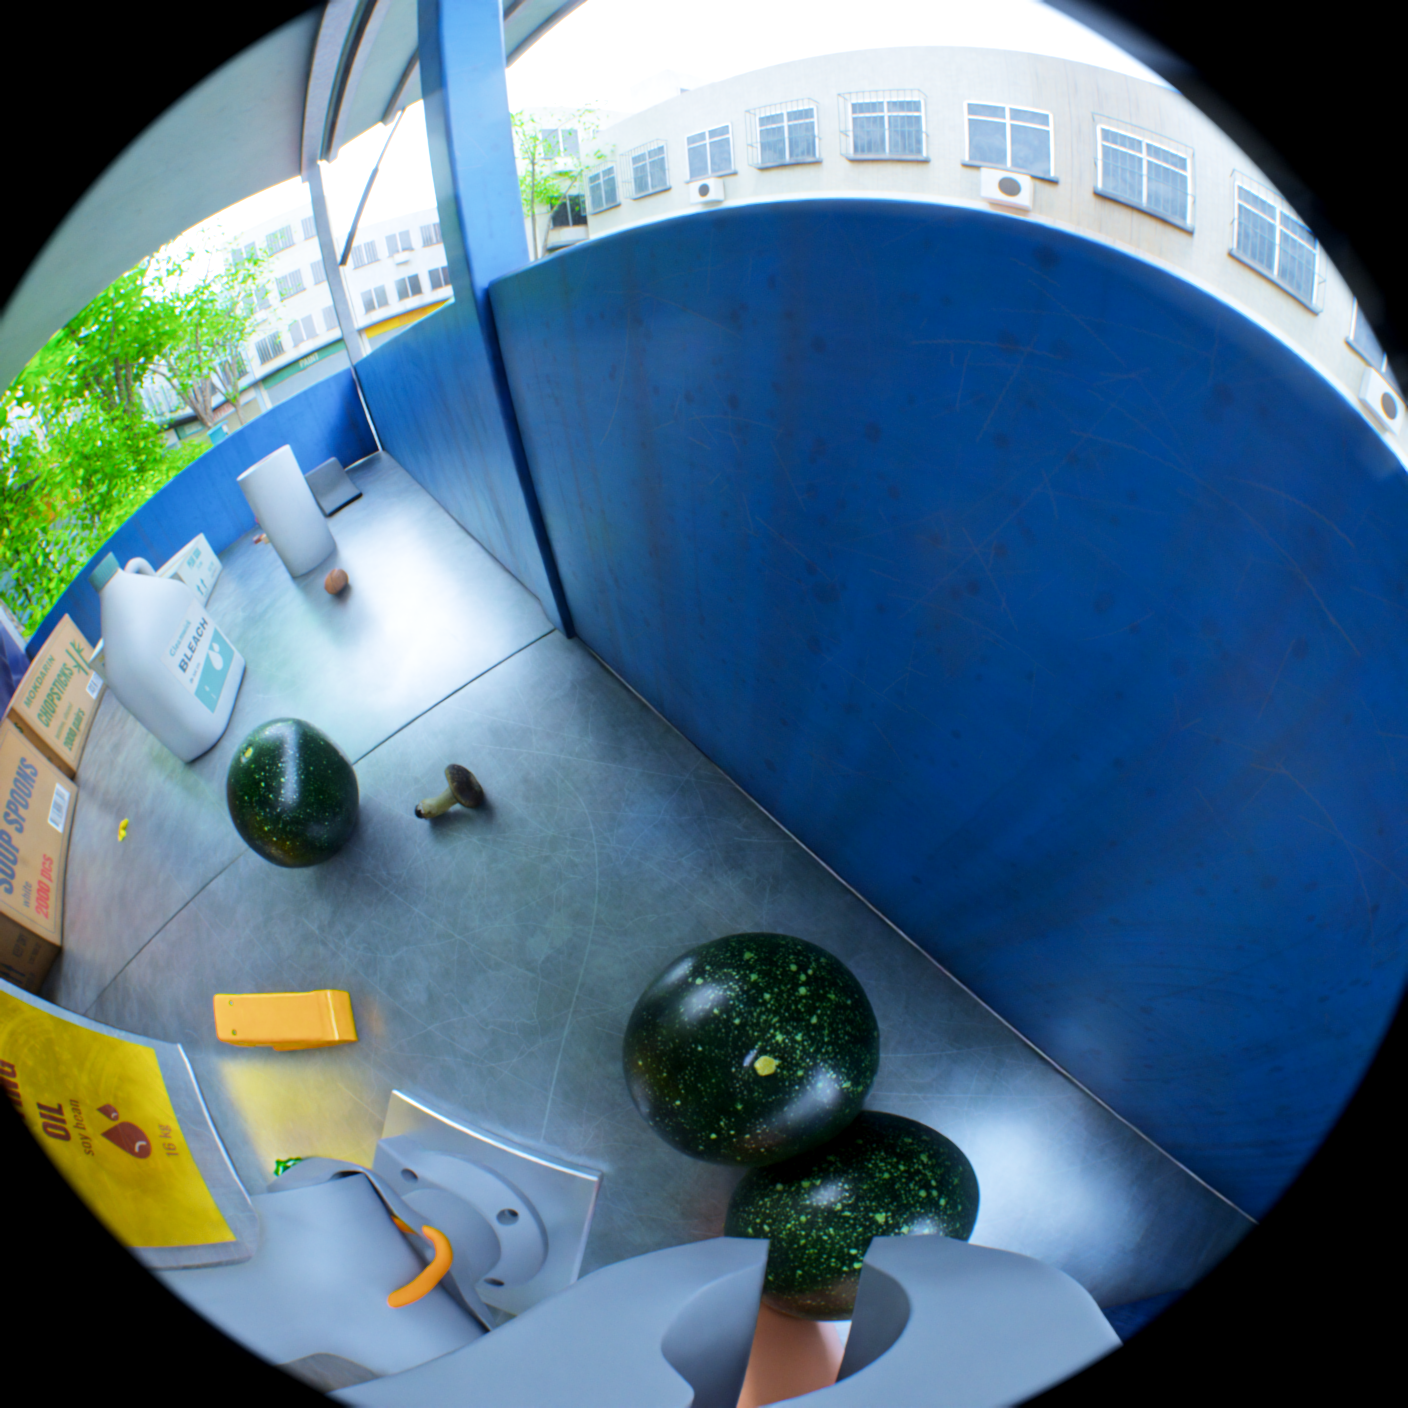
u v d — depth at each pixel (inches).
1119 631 2.76
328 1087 6.53
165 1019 5.82
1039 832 4.63
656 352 5.26
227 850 11.05
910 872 7.70
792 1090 4.36
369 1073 7.12
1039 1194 3.61
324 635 18.76
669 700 12.67
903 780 6.56
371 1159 5.37
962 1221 2.45
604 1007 8.86
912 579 4.56
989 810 5.28
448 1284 2.18
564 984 9.23
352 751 13.94
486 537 19.91
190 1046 5.62
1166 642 2.35
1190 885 2.61
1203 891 2.43
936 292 2.33
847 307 3.04
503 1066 7.79
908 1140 4.08
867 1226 2.72
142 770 13.56
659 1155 6.44
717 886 10.70
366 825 12.03
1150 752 2.85
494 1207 4.58
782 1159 4.08
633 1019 6.14
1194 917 2.56
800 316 3.47
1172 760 2.63
